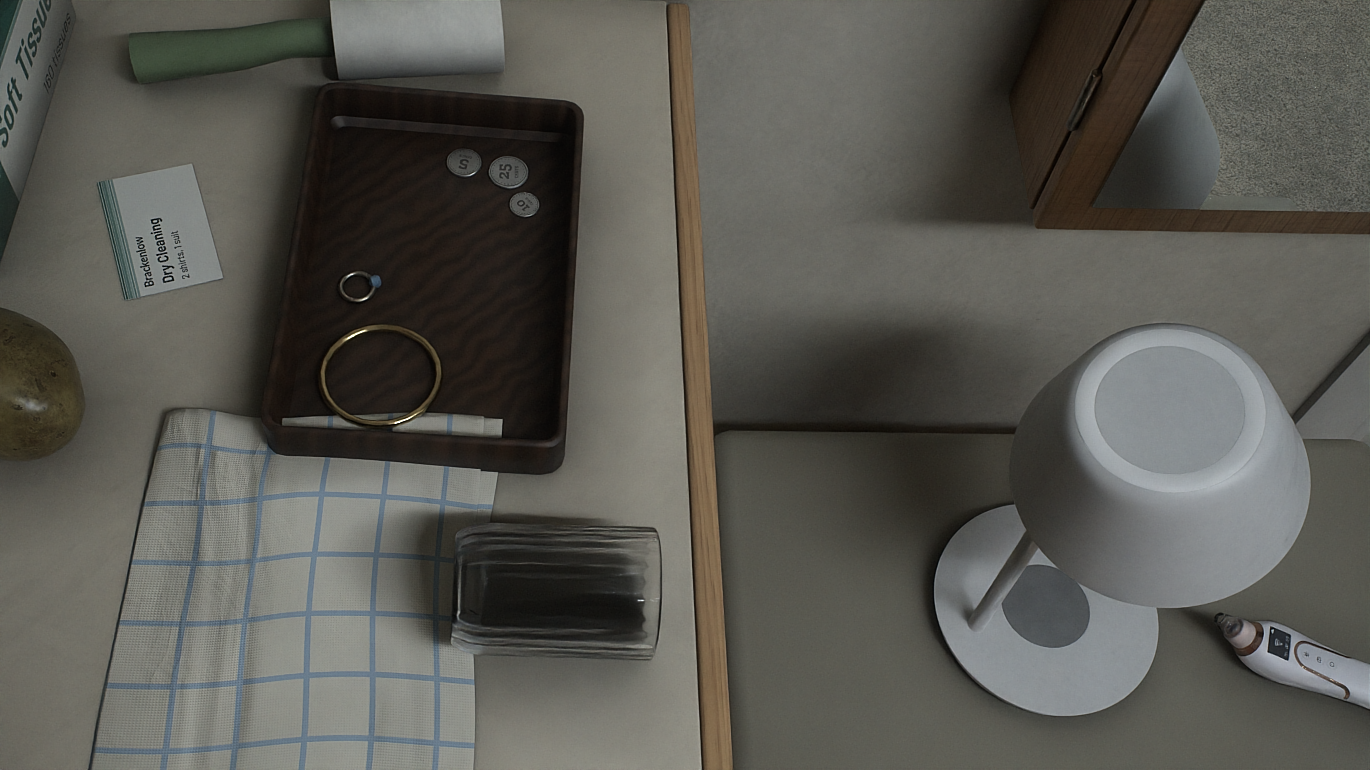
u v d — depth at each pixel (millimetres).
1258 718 1269
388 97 916
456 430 829
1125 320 1407
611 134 955
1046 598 1288
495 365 855
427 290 877
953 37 1081
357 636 771
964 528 1315
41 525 789
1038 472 1048
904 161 1197
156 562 782
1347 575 1345
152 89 939
